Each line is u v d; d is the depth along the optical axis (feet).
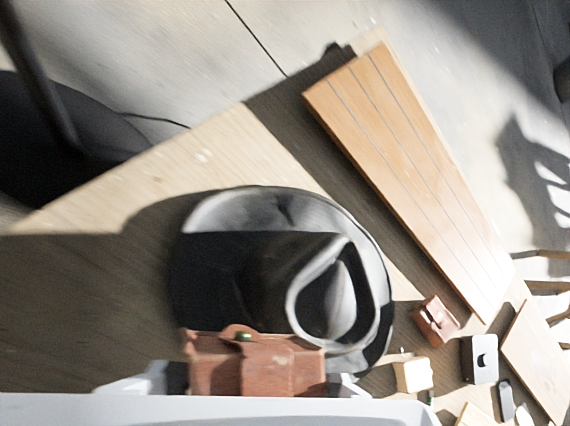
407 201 1.931
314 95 1.472
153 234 1.165
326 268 1.326
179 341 1.239
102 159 2.322
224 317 1.318
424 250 2.094
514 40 6.550
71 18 2.241
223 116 1.302
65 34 2.226
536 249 7.854
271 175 1.450
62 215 1.004
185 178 1.223
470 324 2.657
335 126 1.558
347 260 1.394
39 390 0.990
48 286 0.991
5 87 2.019
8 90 2.027
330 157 1.655
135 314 1.142
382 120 1.761
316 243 1.273
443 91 5.079
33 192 2.132
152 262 1.167
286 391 0.608
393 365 2.045
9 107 2.026
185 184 1.224
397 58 1.938
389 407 0.638
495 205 6.383
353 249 1.391
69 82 2.251
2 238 0.924
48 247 0.987
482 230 2.531
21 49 1.389
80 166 2.244
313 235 1.354
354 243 1.390
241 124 1.351
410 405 0.678
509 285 3.096
